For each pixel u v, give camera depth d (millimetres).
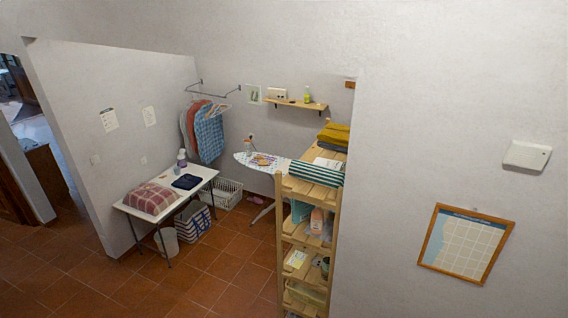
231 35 1406
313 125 3408
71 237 3709
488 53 1016
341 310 2018
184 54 1579
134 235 3318
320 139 2214
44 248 3558
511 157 1102
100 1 1659
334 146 2211
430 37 1067
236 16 1350
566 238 1185
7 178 3481
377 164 1392
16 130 6317
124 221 3310
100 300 2984
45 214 3793
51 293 3050
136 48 1707
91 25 1777
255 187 4299
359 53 1196
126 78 2943
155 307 2921
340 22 1173
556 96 991
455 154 1219
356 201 1542
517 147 1080
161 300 2984
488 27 984
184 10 1453
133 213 2965
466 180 1249
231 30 1394
